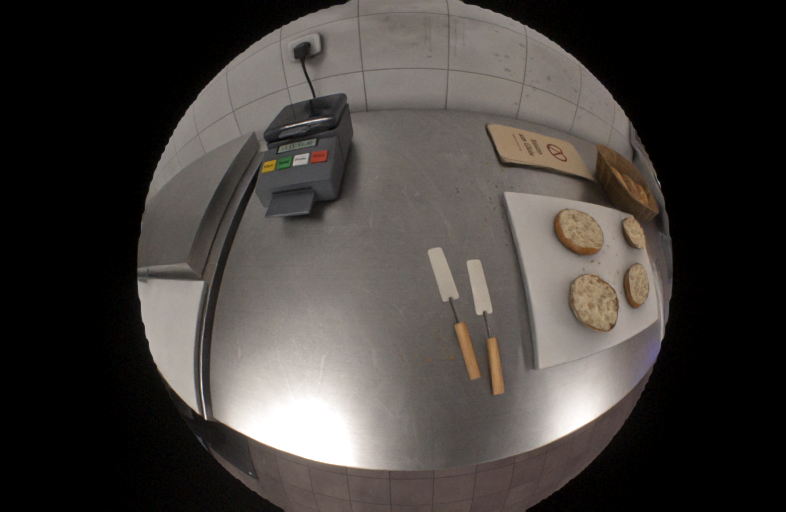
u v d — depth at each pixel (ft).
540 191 1.334
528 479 2.402
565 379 0.837
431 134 1.589
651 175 1.113
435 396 0.859
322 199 1.256
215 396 0.796
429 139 1.557
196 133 1.486
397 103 1.794
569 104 1.482
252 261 1.150
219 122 1.544
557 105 1.553
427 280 1.082
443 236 1.183
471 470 2.729
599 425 2.598
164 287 1.026
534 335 0.911
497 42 1.105
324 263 1.132
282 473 2.559
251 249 1.185
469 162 1.438
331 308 1.032
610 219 1.178
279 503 1.893
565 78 1.200
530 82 1.419
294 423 0.793
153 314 0.912
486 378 0.881
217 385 0.829
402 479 2.712
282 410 0.816
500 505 2.127
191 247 0.997
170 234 1.067
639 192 1.267
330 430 0.791
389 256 1.140
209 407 0.797
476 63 1.373
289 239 1.203
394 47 1.281
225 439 2.630
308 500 2.264
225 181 1.292
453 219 1.229
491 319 0.993
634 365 0.767
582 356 0.824
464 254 1.136
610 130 1.498
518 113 1.766
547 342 0.872
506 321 0.985
